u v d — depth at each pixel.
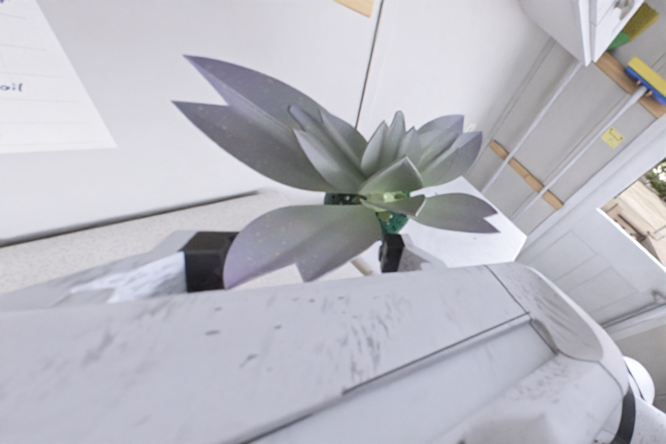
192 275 0.070
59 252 0.257
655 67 0.866
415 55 0.494
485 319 0.074
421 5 0.423
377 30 0.391
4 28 0.175
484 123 1.096
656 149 1.046
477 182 1.431
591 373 0.058
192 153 0.319
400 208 0.133
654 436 0.335
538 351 0.073
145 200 0.316
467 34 0.571
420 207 0.125
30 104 0.204
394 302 0.067
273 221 0.095
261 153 0.099
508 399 0.052
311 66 0.356
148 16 0.219
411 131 0.120
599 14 0.383
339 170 0.120
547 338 0.080
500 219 0.963
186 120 0.291
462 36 0.563
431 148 0.149
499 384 0.058
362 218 0.135
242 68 0.090
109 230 0.289
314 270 0.085
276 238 0.091
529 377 0.060
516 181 1.312
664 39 0.829
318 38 0.337
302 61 0.342
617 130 1.003
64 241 0.264
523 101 1.121
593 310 1.568
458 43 0.570
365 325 0.057
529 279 0.108
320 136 0.105
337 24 0.342
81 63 0.210
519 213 1.312
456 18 0.508
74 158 0.245
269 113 0.103
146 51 0.232
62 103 0.216
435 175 0.157
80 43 0.203
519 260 1.660
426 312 0.068
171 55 0.245
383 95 0.505
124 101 0.243
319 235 0.106
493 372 0.061
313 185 0.120
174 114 0.279
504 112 1.178
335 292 0.063
